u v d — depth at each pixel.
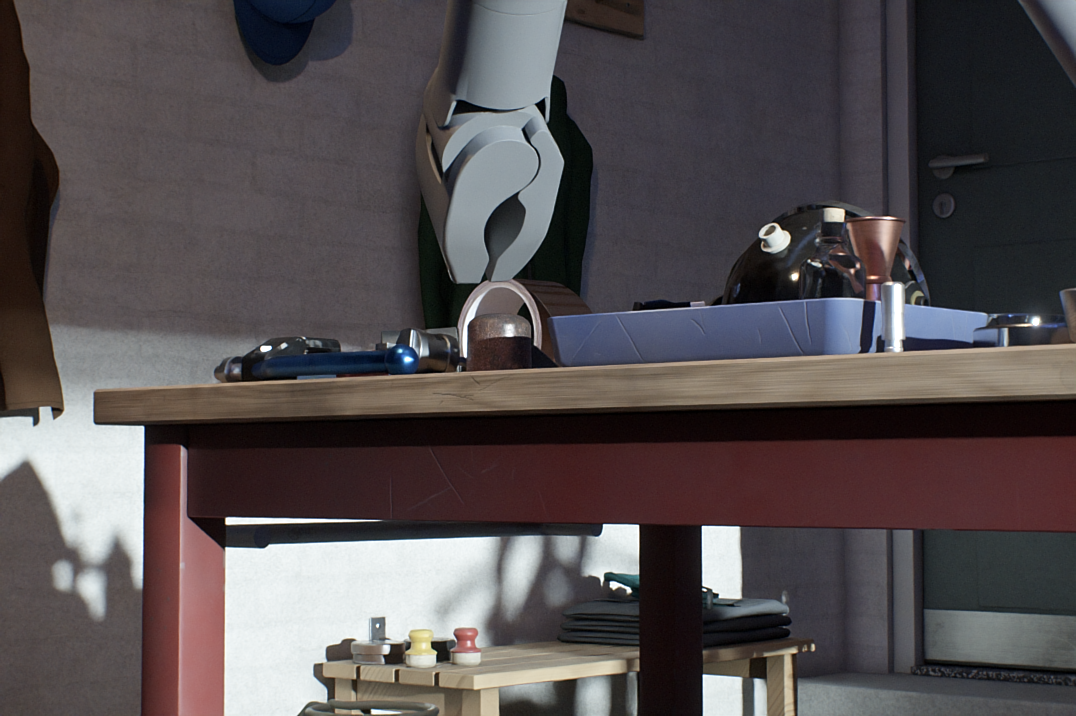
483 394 1.146
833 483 1.025
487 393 1.144
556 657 3.236
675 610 1.730
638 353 1.112
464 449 1.188
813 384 1.005
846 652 4.288
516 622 3.534
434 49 3.441
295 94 3.203
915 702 3.858
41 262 2.774
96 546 2.888
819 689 3.996
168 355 2.997
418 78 3.409
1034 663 4.064
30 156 2.749
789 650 3.545
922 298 1.604
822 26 4.321
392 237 3.349
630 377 1.079
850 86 4.343
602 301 3.743
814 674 4.201
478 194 1.202
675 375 1.060
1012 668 4.137
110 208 2.930
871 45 4.314
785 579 4.138
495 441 1.173
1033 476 0.955
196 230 3.045
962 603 4.174
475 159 1.183
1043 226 4.095
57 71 2.872
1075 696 3.781
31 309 2.729
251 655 3.091
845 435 1.022
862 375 0.988
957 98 4.233
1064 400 0.946
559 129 3.506
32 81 2.840
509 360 1.210
